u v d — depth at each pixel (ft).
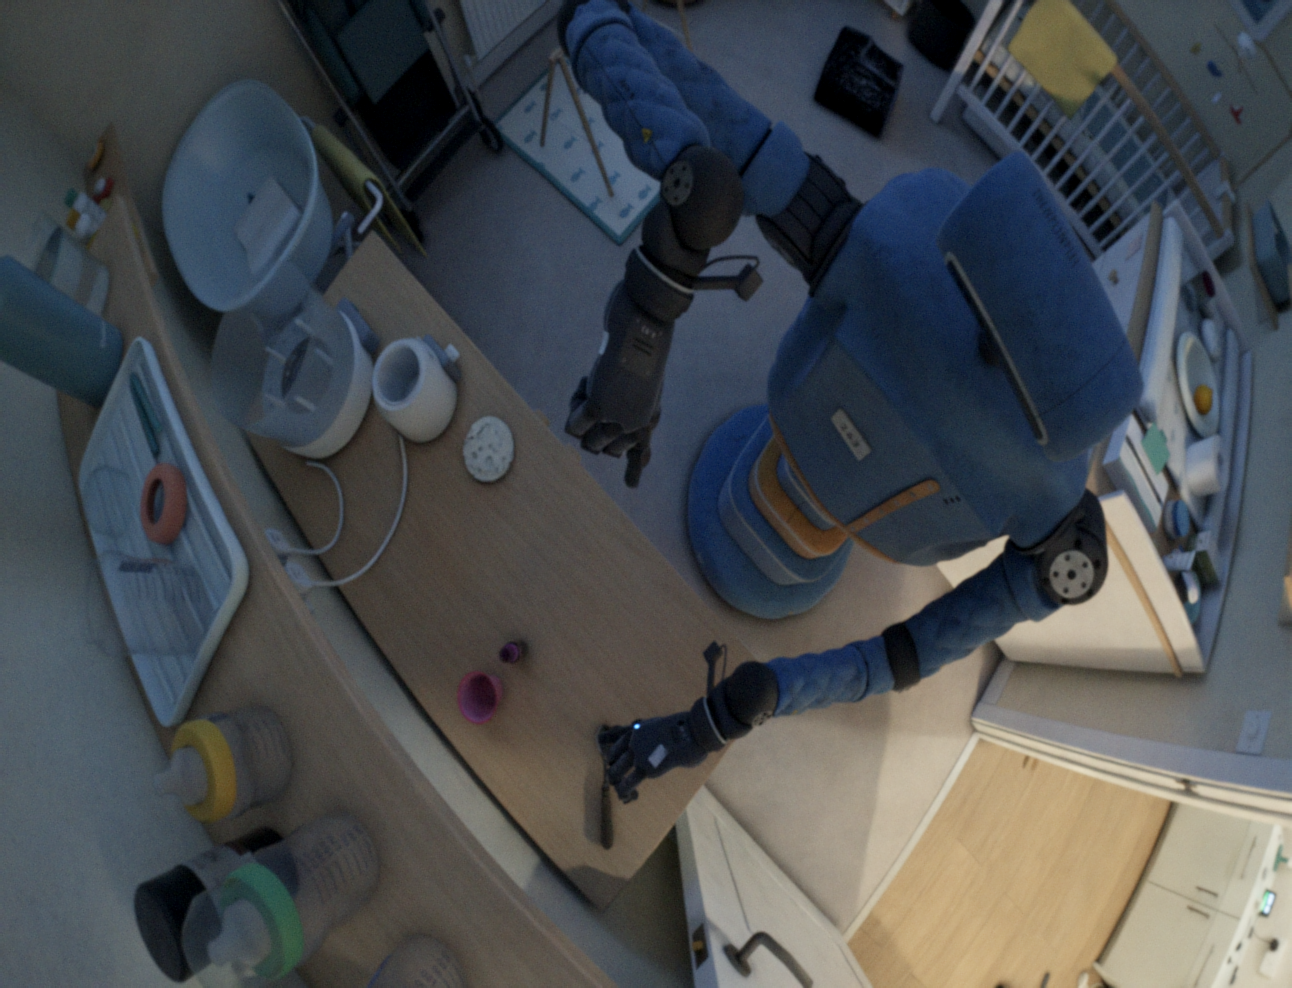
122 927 0.614
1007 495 1.778
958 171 6.359
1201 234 3.549
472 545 2.972
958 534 2.064
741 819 5.419
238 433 3.139
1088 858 5.147
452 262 6.242
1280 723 1.363
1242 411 2.692
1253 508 2.346
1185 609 2.665
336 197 5.789
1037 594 1.836
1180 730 2.453
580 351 6.061
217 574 1.174
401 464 3.036
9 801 0.432
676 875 4.403
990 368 1.589
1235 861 3.019
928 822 5.338
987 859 5.250
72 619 0.979
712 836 3.912
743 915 2.959
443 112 5.695
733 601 5.315
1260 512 2.230
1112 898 5.017
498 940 1.076
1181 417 2.789
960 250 1.204
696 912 2.507
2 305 0.617
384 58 4.300
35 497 0.974
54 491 1.104
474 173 6.403
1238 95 2.465
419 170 6.440
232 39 3.204
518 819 2.785
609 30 1.419
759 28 6.678
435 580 2.951
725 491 4.702
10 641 0.645
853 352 1.880
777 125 1.753
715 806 5.053
